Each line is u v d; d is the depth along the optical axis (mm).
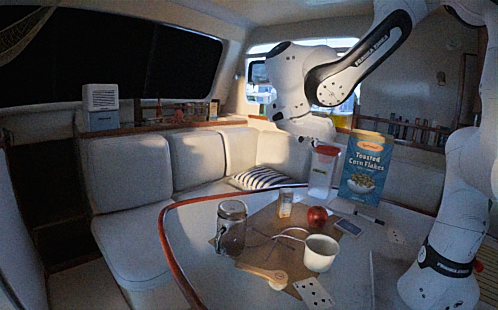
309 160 1622
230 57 2278
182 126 1599
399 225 641
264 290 406
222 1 1510
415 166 1081
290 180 1572
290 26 1854
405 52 1223
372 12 1284
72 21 1106
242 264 447
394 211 744
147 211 1146
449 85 1046
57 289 879
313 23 1688
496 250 399
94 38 1298
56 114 1399
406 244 533
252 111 2385
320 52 402
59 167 2170
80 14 1116
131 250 825
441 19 962
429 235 325
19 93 1085
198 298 363
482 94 217
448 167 309
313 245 516
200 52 2051
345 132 1496
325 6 1339
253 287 413
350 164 830
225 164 1764
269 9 1600
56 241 2236
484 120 205
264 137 1882
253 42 2203
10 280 422
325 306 357
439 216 302
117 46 1465
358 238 584
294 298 384
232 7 1621
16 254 566
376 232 610
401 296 332
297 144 1655
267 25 1992
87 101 1139
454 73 1001
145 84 1858
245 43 2282
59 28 1068
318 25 1660
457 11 244
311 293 389
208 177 1600
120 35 1426
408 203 1092
